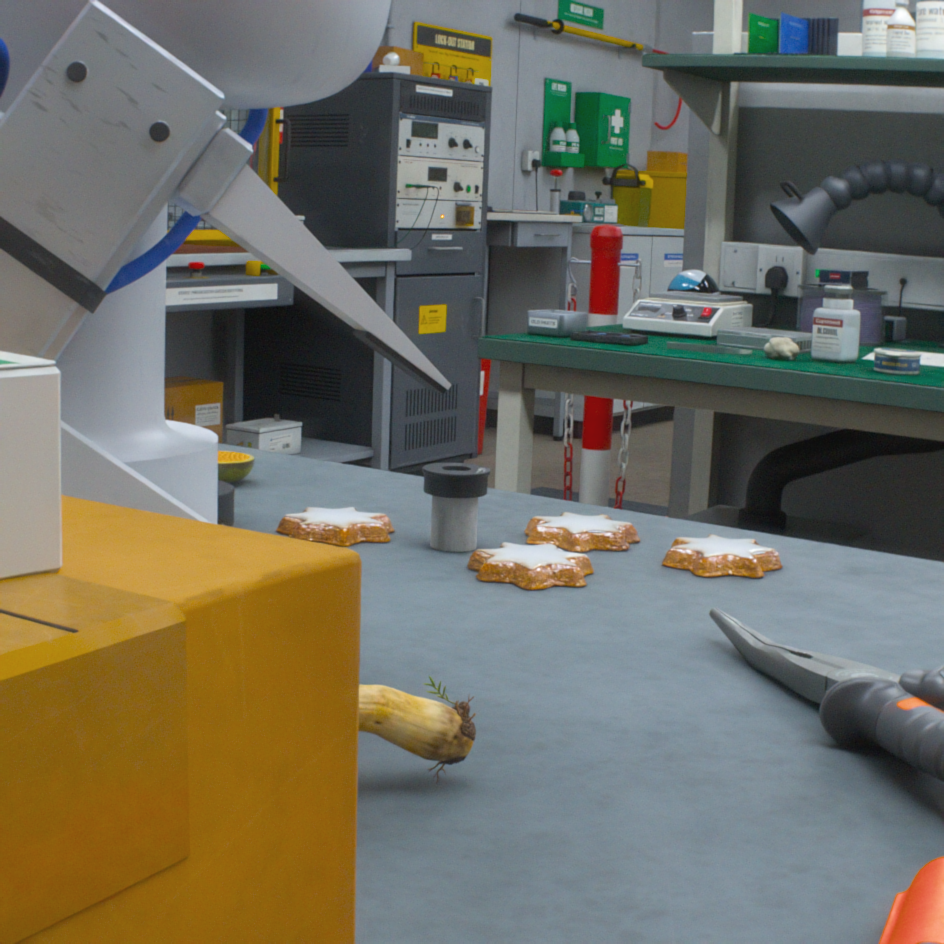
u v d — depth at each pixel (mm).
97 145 412
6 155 405
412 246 4734
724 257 2680
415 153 4694
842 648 600
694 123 2760
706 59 2383
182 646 225
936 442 2390
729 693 539
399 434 4806
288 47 492
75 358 540
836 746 486
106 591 229
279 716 253
